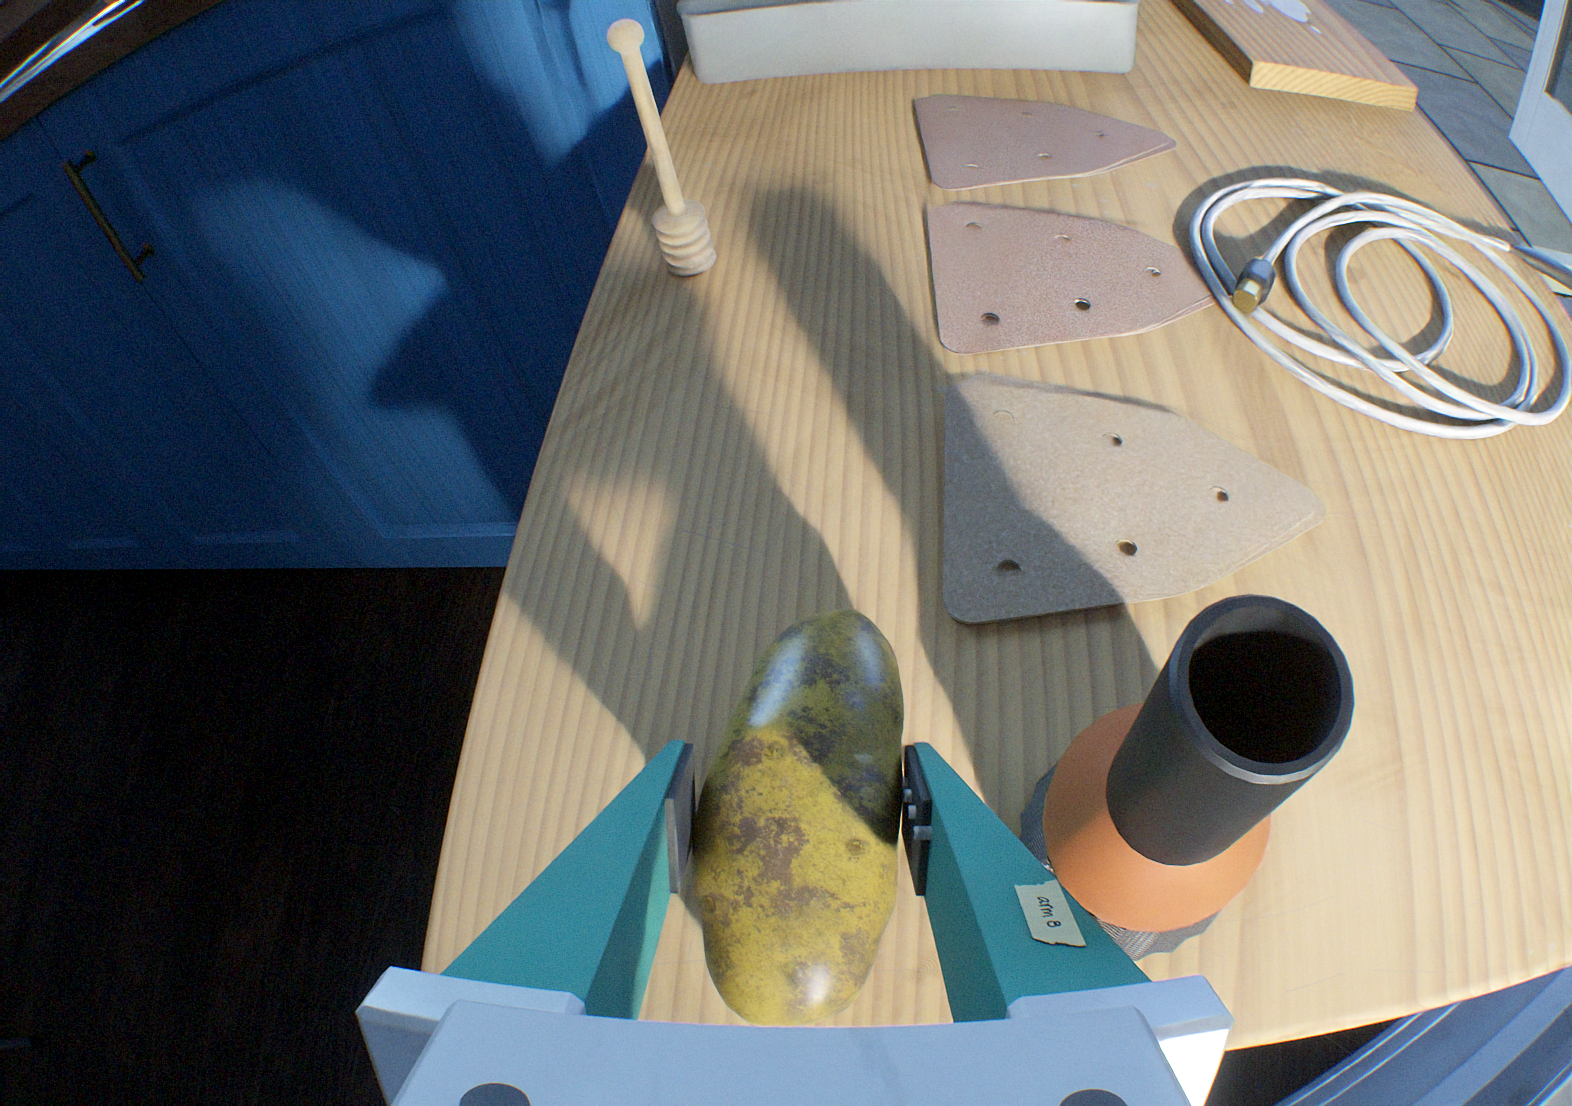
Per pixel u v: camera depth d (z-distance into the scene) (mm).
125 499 1042
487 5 485
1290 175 332
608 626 250
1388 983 159
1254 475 244
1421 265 292
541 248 680
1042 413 267
